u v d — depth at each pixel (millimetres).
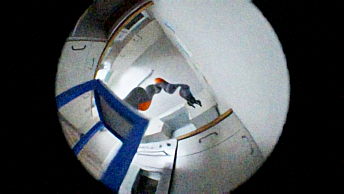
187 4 111
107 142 1121
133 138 150
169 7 199
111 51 874
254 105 119
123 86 2091
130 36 778
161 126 1388
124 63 1314
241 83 180
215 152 229
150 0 187
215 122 419
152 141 1417
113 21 247
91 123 946
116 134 340
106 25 253
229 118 363
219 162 151
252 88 118
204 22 153
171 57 1684
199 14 130
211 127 426
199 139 368
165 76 1841
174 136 1316
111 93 243
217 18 90
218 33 144
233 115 351
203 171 151
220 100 670
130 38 789
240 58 124
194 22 202
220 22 94
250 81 119
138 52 1377
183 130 1341
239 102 247
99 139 906
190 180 122
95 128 227
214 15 87
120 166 51
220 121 411
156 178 172
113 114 287
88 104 582
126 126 294
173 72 1790
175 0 116
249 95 145
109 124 349
